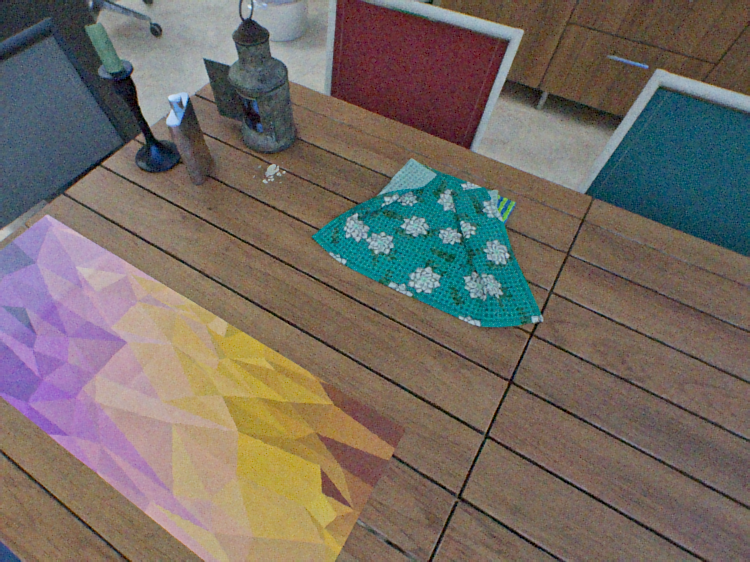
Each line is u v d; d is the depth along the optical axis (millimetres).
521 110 2071
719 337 625
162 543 491
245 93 713
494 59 893
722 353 612
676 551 488
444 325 633
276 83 712
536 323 648
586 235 720
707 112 773
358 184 779
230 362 602
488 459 538
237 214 742
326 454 539
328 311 645
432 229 717
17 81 858
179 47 2344
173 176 789
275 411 567
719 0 1420
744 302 655
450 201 749
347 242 700
